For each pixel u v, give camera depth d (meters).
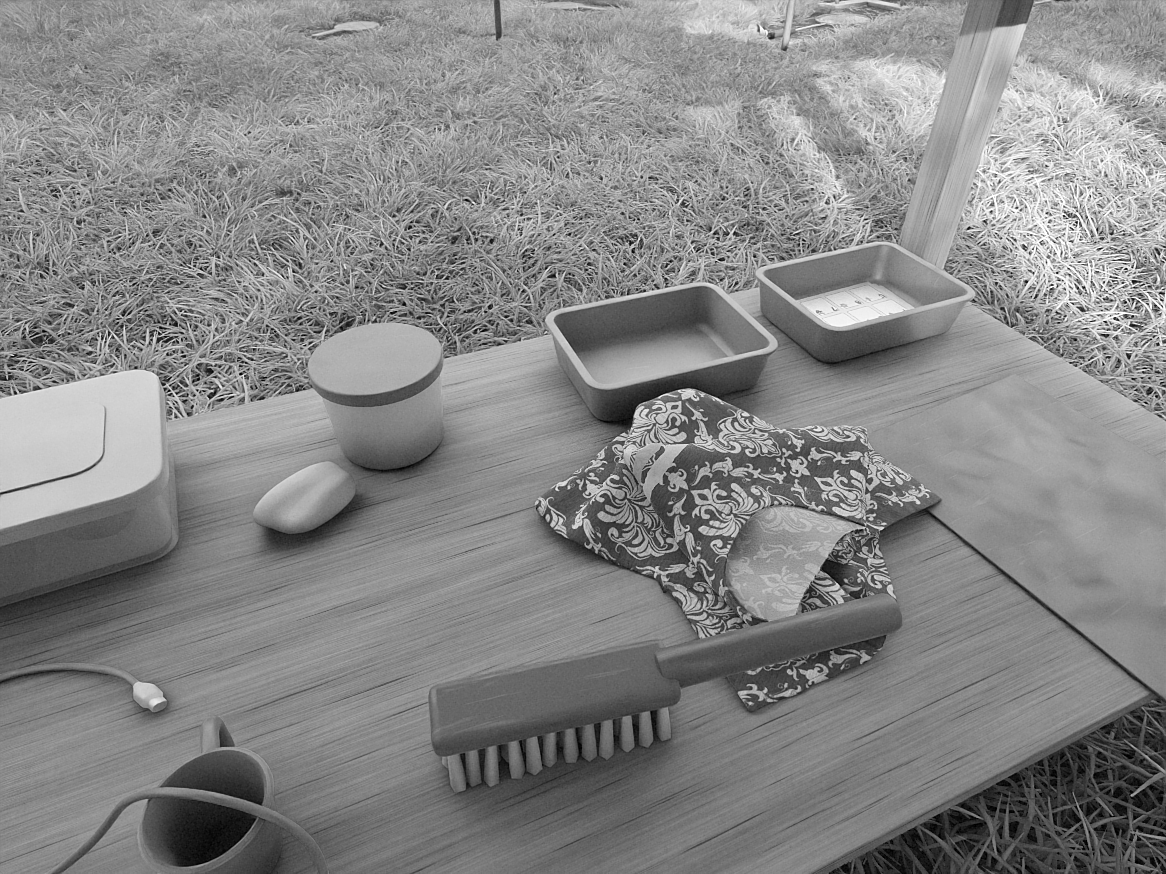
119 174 1.686
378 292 1.294
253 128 1.987
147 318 1.208
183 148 1.797
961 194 0.873
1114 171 1.756
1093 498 0.608
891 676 0.484
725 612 0.518
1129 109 2.120
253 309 1.212
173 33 2.778
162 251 1.390
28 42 2.669
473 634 0.509
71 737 0.451
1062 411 0.698
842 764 0.439
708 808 0.419
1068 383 0.738
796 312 0.767
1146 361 1.130
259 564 0.557
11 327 1.178
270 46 2.717
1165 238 1.450
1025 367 0.760
